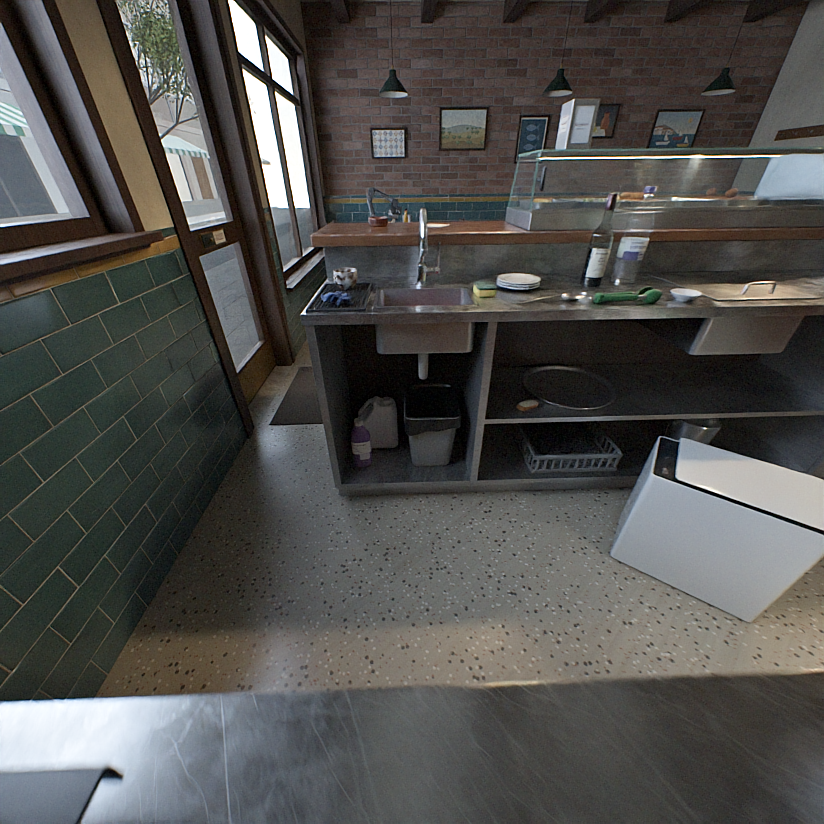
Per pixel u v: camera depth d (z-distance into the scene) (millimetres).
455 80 3707
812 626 1152
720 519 1057
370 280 1447
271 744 256
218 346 1704
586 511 1559
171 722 267
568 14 3463
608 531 1469
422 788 237
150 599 1233
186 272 1485
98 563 1034
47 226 990
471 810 228
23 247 926
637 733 259
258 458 1879
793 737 256
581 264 1499
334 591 1266
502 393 1545
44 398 888
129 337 1171
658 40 3584
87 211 1120
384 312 1094
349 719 267
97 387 1042
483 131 3943
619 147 4074
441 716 268
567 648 1105
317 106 3791
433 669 1061
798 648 1099
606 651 1097
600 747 253
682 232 1335
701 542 1123
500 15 3455
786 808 228
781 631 1140
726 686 283
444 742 256
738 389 1554
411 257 1463
